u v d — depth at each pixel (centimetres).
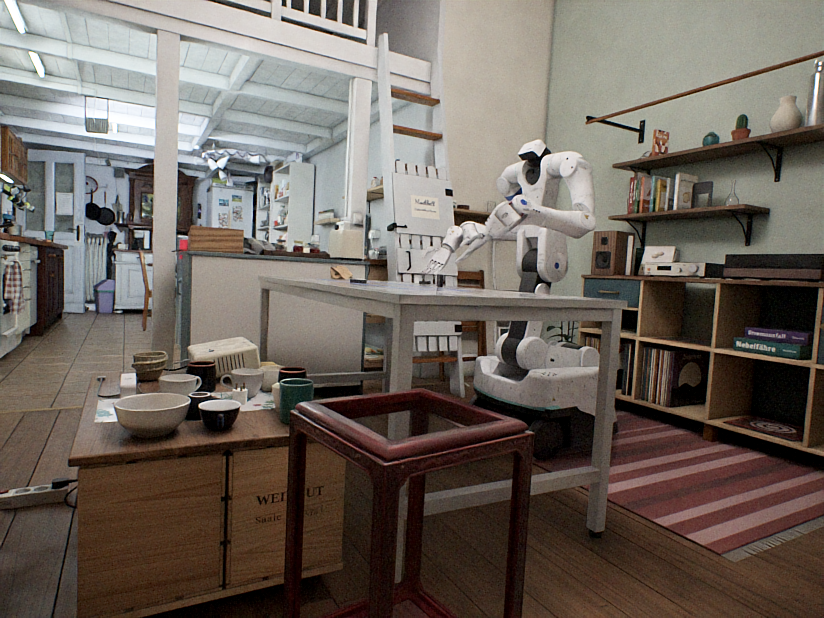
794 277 234.1
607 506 186.0
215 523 111.0
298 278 240.4
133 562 104.0
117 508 101.8
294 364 311.0
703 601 132.5
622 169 350.6
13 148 545.2
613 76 376.0
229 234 287.5
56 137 646.2
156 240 306.9
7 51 379.8
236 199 802.1
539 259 239.3
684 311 326.3
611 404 160.0
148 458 103.7
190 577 109.5
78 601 100.0
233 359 162.8
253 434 114.8
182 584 108.9
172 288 313.2
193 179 794.7
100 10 284.4
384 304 132.3
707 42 315.3
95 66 401.4
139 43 354.3
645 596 133.4
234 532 113.1
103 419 119.8
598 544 158.7
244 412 131.6
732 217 301.1
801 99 271.0
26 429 236.1
